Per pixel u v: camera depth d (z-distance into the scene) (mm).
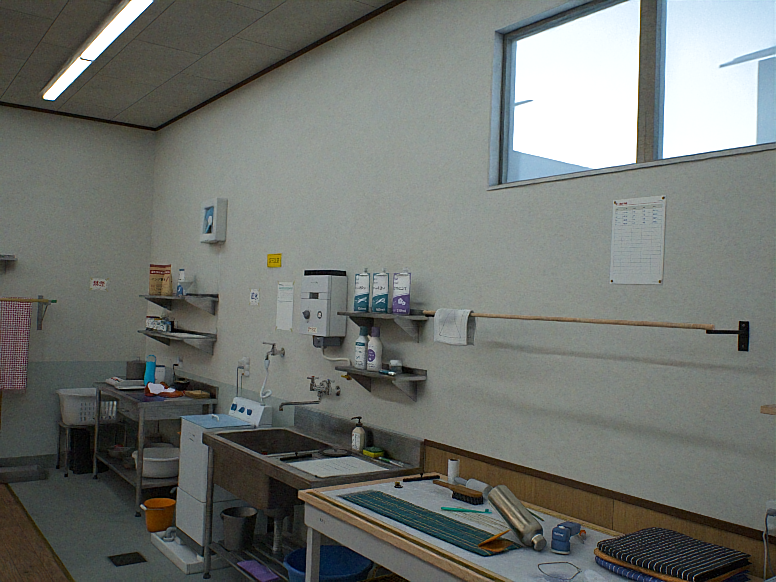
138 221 6636
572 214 2693
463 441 3124
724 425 2179
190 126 5992
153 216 6671
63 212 6249
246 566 3591
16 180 6024
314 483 2985
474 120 3155
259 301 4794
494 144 3070
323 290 3875
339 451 3563
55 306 6219
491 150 3060
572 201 2695
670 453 2322
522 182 2896
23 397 6074
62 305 6253
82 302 6351
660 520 2339
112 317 6507
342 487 2899
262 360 4721
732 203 2189
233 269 5156
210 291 5483
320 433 4029
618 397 2494
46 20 4111
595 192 2611
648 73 2507
